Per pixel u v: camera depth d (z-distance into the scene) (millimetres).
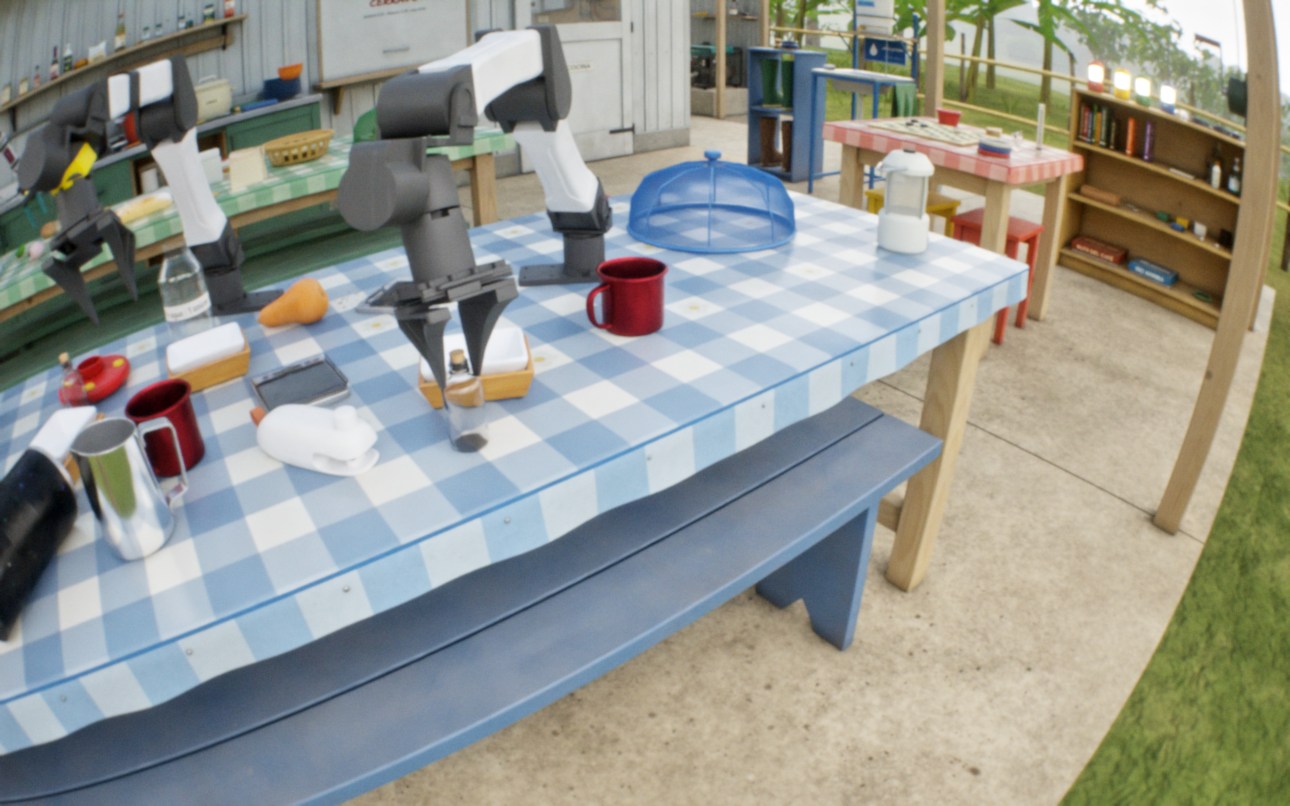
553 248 1251
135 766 602
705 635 1452
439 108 551
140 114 759
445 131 571
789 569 1445
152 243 1832
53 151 491
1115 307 3039
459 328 964
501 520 645
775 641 1430
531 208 4340
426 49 4362
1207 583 1407
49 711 373
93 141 2795
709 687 1329
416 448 711
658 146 5924
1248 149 1121
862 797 1077
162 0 2988
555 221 1041
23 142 2667
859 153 2653
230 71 3556
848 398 1412
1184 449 1518
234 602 504
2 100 2290
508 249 1254
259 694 761
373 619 902
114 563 523
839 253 1223
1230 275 1284
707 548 1042
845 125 2597
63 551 523
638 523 1094
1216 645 1249
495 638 886
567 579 986
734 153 5826
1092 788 988
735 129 6988
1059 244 3477
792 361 868
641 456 729
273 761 672
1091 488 1820
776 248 1241
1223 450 1930
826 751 1177
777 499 1139
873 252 1233
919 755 1144
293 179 2030
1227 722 1032
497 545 649
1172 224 2912
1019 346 2635
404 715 764
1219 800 849
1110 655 1279
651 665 1382
